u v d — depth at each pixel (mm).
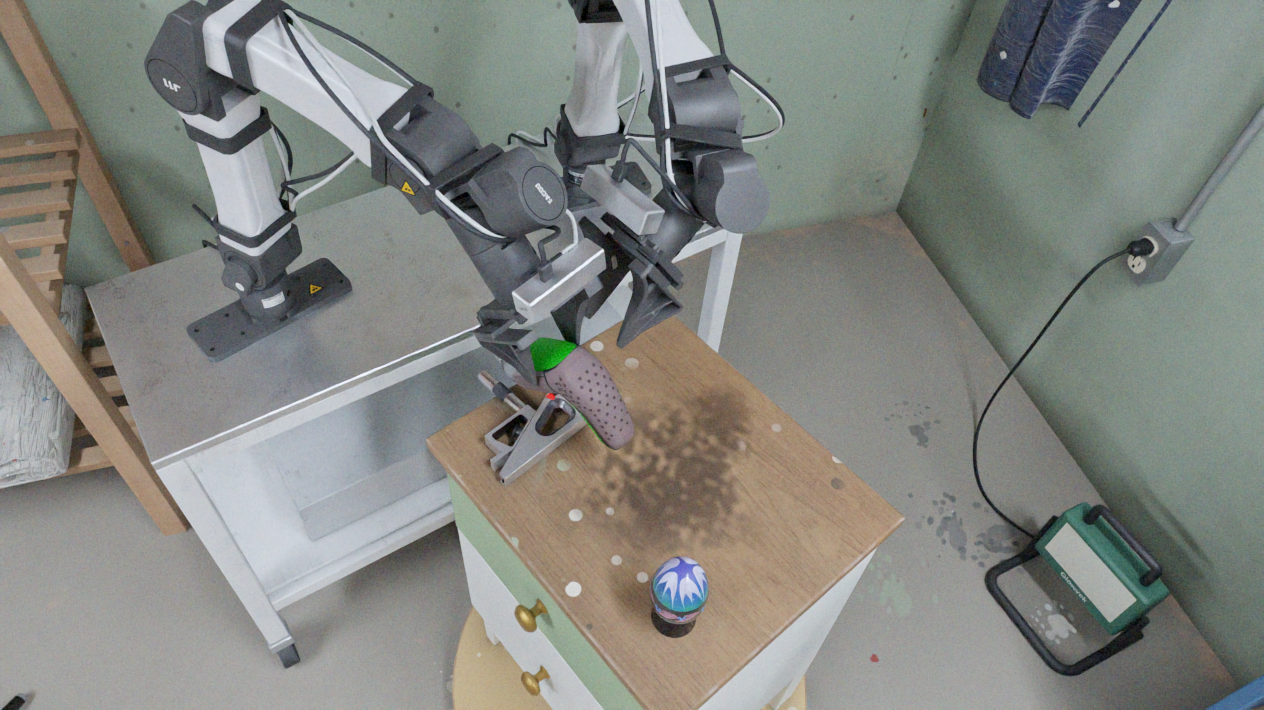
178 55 804
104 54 1446
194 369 1099
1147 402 1628
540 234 1285
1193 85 1420
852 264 2176
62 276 1287
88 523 1636
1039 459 1838
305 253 1235
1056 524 1532
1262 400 1407
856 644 1566
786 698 1437
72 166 1418
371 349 1133
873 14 1820
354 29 1530
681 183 892
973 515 1744
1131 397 1662
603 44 1070
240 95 897
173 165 1627
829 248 2208
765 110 1929
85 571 1578
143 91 1509
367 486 1376
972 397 1932
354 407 1441
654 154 1416
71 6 1379
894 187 2242
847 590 1119
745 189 830
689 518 979
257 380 1093
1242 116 1351
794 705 1449
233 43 779
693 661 878
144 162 1607
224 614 1541
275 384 1091
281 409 1069
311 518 1352
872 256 2198
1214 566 1556
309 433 1405
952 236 2097
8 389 1511
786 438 1054
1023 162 1821
